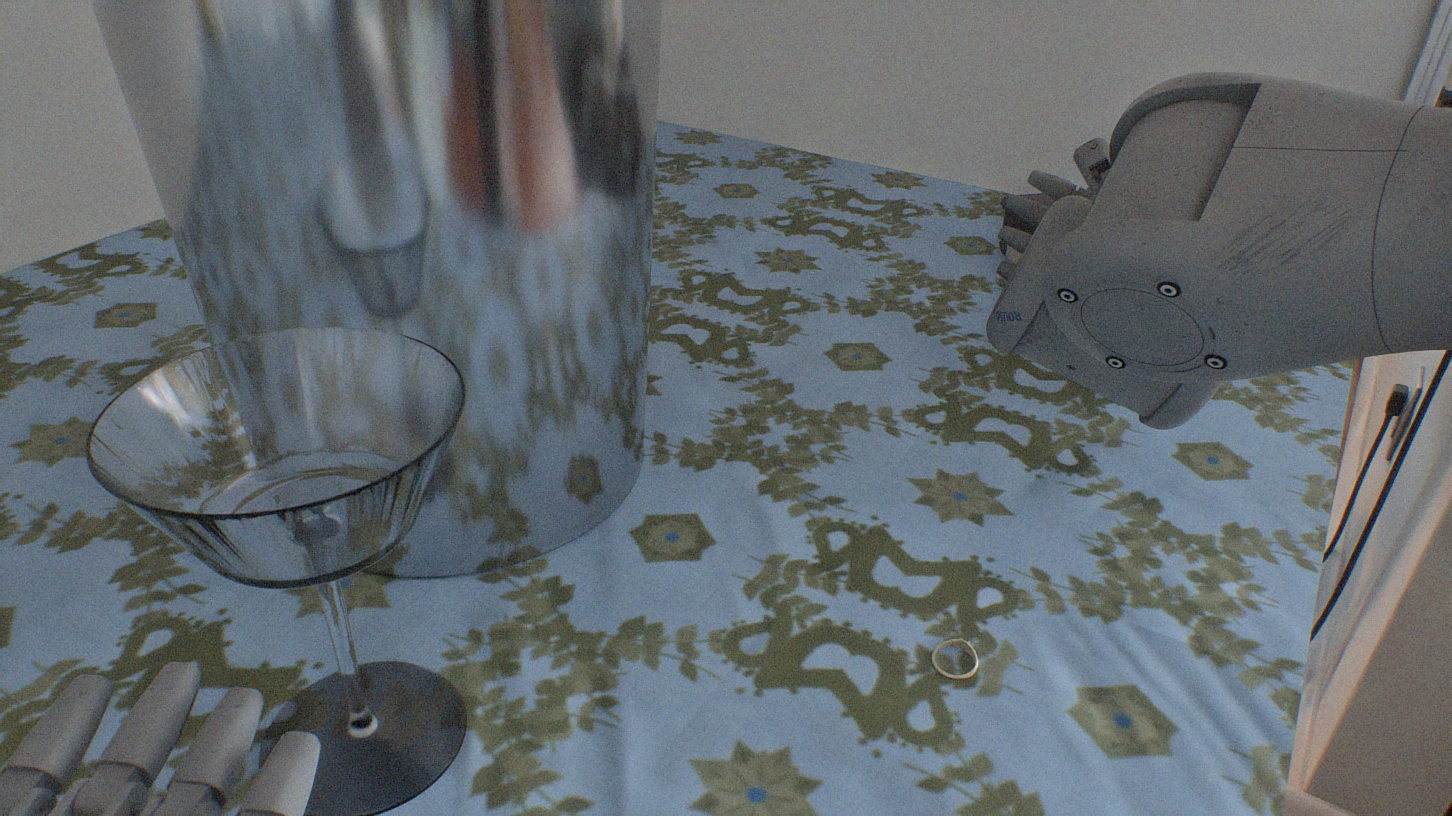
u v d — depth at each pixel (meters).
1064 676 0.434
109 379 0.614
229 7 0.329
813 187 0.923
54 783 0.250
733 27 0.987
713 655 0.439
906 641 0.449
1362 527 1.410
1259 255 0.339
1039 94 0.870
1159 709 0.420
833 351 0.668
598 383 0.463
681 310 0.711
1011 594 0.476
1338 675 1.172
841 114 0.971
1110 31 0.820
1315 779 1.119
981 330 0.698
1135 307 0.378
